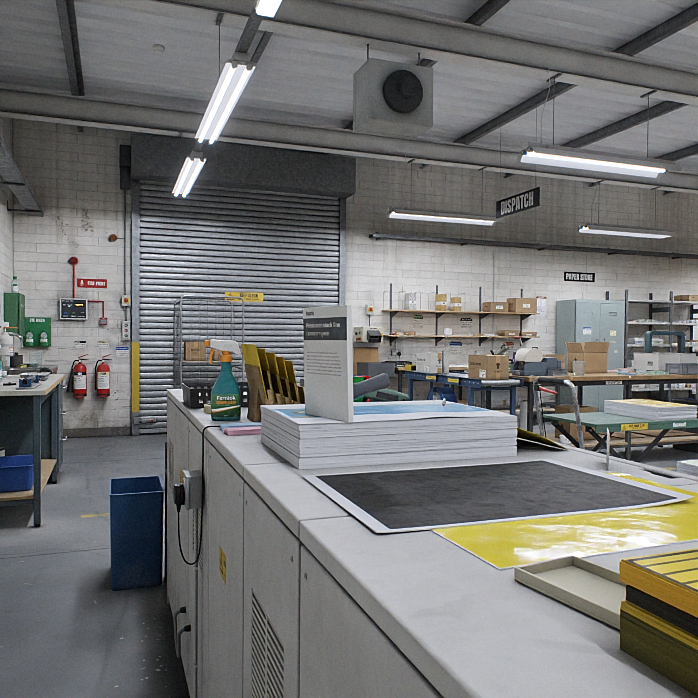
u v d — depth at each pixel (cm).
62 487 519.4
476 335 933.0
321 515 84.0
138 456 655.3
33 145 749.8
